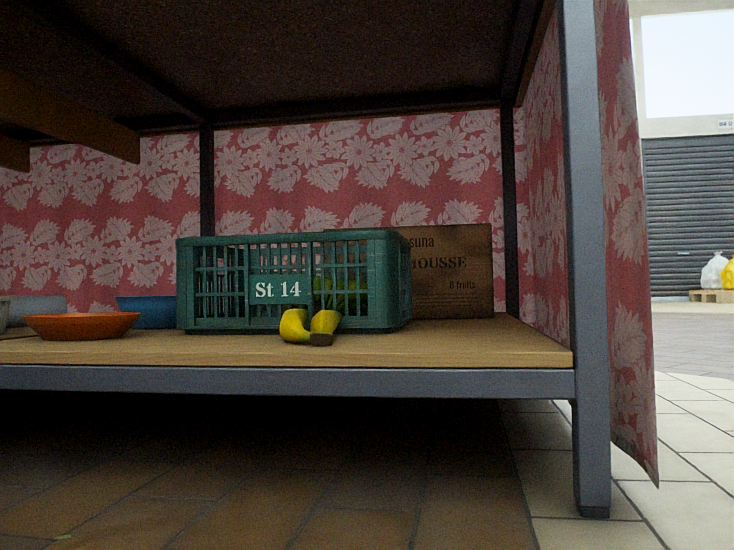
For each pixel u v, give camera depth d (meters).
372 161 1.611
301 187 1.637
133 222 1.743
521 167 1.533
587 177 0.572
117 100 1.509
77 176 1.787
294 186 1.641
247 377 0.636
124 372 0.665
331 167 1.635
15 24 1.059
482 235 1.207
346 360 0.616
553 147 1.076
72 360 0.680
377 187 1.607
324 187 1.632
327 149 1.637
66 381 0.679
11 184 1.830
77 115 1.420
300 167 1.641
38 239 1.813
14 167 1.713
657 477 0.557
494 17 1.090
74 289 1.791
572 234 0.575
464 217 1.565
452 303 1.212
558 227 1.085
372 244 0.847
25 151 1.759
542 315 1.337
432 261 1.219
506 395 0.583
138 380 0.661
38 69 1.279
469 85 1.464
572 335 0.585
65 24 1.027
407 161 1.588
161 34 1.128
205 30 1.117
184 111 1.518
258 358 0.635
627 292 0.641
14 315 1.196
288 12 1.054
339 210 1.632
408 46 1.218
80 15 1.036
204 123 1.632
